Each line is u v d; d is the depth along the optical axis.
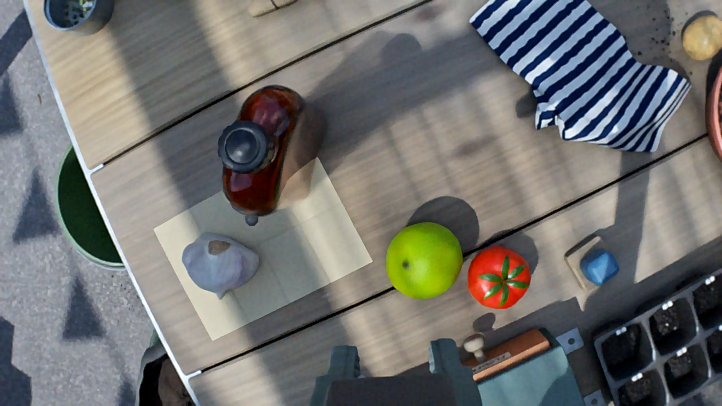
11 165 1.382
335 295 0.567
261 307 0.572
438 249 0.492
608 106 0.526
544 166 0.547
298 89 0.554
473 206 0.554
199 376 0.582
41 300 1.404
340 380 0.148
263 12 0.536
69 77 0.566
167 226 0.571
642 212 0.545
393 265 0.507
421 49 0.545
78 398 1.420
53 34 0.563
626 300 0.552
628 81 0.526
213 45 0.555
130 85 0.563
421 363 0.568
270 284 0.569
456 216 0.555
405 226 0.559
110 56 0.562
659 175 0.541
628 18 0.531
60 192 1.119
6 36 1.358
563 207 0.561
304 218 0.563
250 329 0.574
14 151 1.379
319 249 0.564
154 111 0.563
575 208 0.548
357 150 0.556
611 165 0.543
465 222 0.555
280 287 0.569
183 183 0.567
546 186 0.549
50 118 1.367
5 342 1.422
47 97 1.363
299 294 0.568
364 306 0.567
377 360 0.570
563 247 0.552
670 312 0.527
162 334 0.582
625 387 0.534
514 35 0.535
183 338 0.579
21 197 1.387
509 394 0.500
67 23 0.558
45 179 1.379
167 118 0.563
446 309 0.562
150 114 0.564
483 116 0.547
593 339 0.509
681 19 0.527
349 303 0.567
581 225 0.549
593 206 0.547
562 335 0.556
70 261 1.391
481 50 0.542
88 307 1.397
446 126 0.550
